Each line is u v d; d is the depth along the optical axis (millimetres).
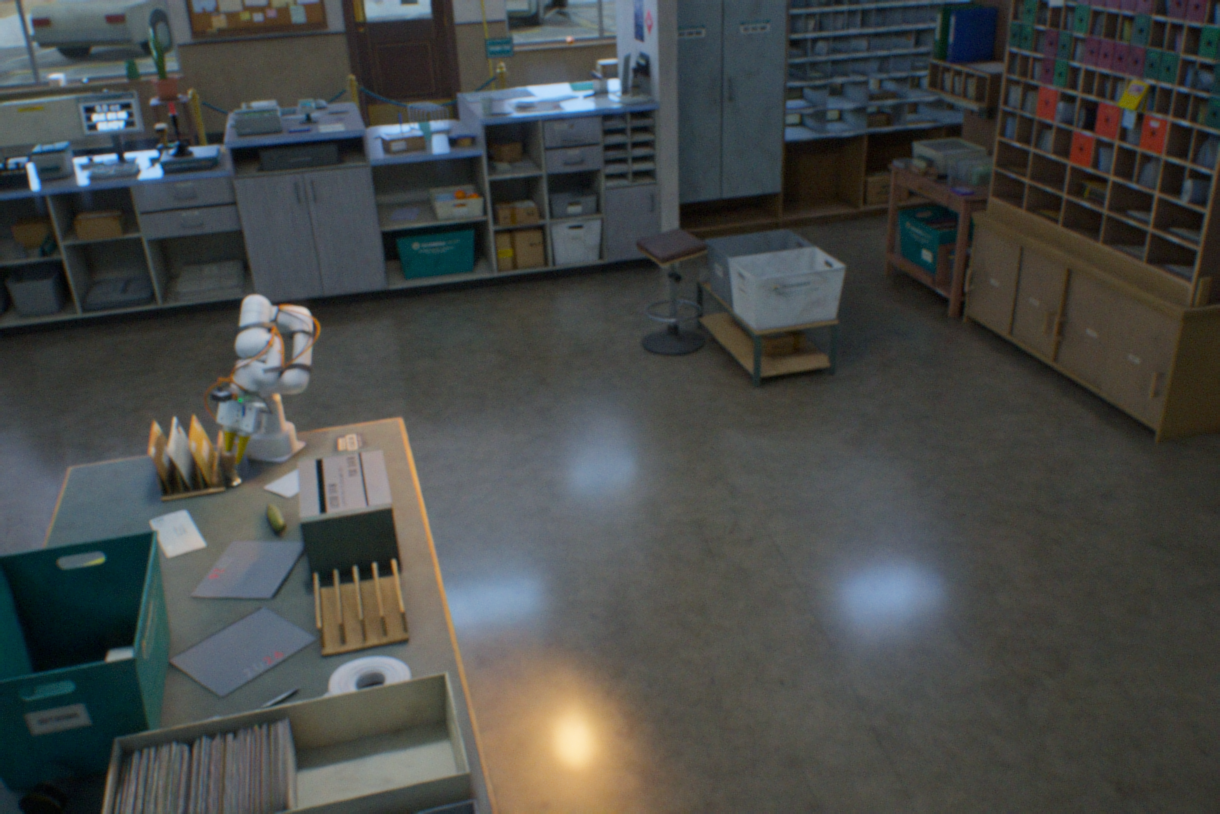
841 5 7340
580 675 3595
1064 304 5334
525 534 4372
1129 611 3787
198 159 6463
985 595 3901
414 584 2737
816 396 5400
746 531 4329
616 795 3127
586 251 7084
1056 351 5449
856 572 4054
